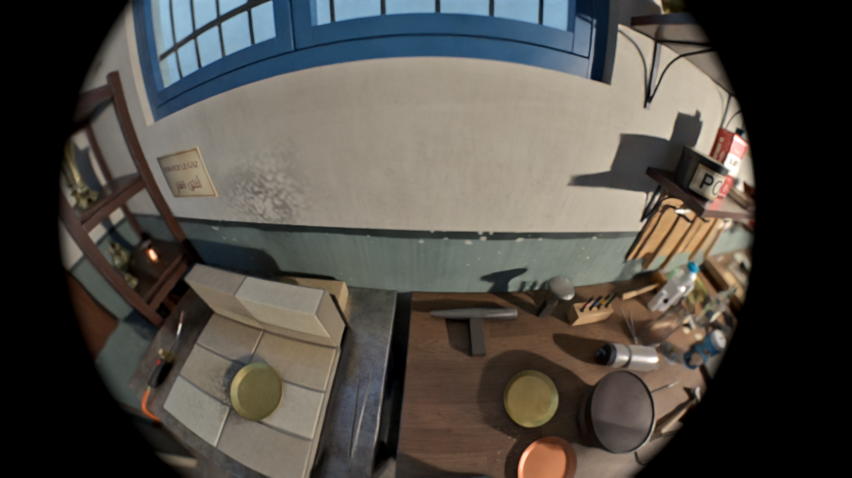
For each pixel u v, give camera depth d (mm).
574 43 284
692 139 287
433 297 668
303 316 394
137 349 592
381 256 610
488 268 607
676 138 303
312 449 269
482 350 491
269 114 397
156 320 478
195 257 732
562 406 342
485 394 411
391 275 656
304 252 636
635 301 529
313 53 349
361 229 558
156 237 762
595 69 302
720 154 202
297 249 632
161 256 657
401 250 589
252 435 263
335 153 444
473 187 463
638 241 492
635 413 209
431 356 509
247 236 629
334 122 405
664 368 303
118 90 295
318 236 589
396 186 478
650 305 482
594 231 499
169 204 594
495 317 566
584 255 554
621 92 292
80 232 224
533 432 309
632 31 213
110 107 340
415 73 342
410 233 552
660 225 441
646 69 246
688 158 247
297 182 492
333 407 384
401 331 888
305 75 350
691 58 170
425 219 523
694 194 242
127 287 382
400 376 1126
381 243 581
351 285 710
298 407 340
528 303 616
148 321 704
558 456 243
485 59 337
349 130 413
